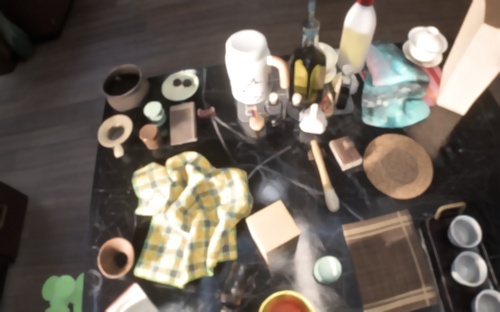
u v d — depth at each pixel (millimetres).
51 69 2133
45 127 1855
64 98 1964
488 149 616
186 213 586
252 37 619
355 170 622
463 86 611
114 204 629
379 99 694
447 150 624
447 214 542
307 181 619
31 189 1636
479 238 488
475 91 598
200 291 533
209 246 566
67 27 2383
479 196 568
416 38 701
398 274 513
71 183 1633
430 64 725
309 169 632
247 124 698
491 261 506
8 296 1344
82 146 1750
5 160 1757
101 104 1898
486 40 506
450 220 546
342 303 503
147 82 722
